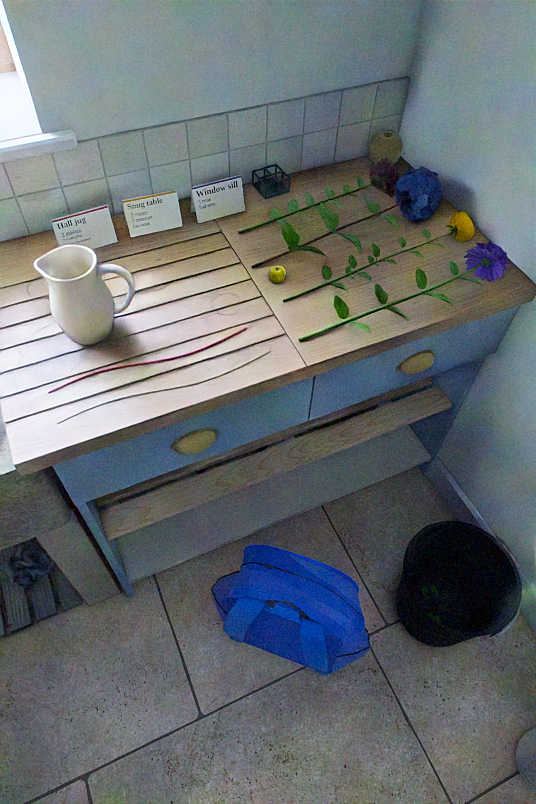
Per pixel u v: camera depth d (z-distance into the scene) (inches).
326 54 50.80
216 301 47.05
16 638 64.37
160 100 47.75
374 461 73.88
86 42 42.29
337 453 74.47
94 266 39.24
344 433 63.15
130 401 40.74
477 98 48.82
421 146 57.65
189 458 47.73
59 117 45.44
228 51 47.06
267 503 69.94
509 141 47.14
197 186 51.25
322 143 57.24
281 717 60.31
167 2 42.54
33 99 43.69
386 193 56.64
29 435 38.82
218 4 44.08
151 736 59.00
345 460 73.86
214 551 71.03
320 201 52.39
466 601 67.76
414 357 50.39
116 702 60.78
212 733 59.28
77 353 43.52
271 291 47.92
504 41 44.44
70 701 60.73
